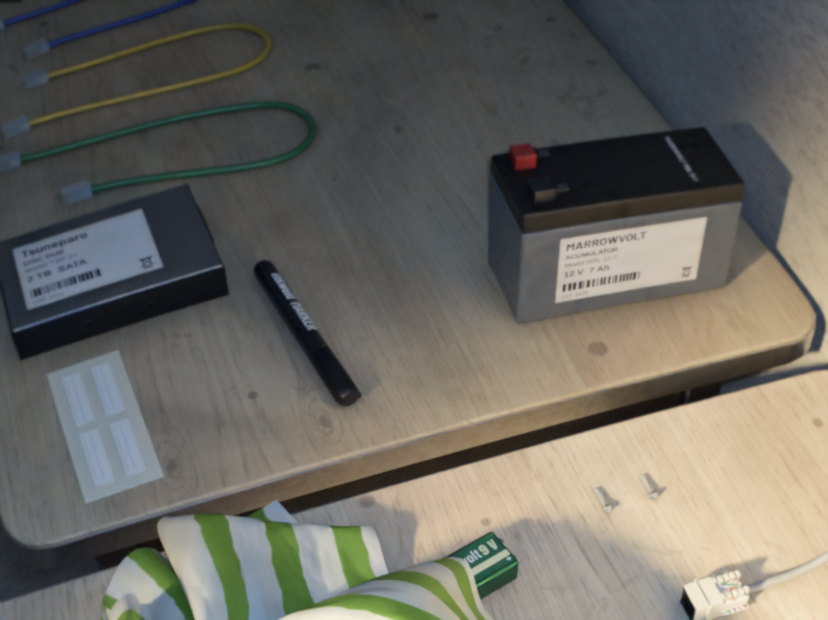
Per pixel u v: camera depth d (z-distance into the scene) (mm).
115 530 767
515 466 784
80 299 831
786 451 791
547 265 809
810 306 862
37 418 810
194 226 868
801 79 786
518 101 986
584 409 829
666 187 786
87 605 734
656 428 800
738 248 892
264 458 789
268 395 816
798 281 888
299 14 1064
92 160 954
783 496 772
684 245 824
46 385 825
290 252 888
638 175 792
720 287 868
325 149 952
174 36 1043
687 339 842
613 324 849
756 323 851
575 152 804
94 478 781
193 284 846
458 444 815
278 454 791
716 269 851
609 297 849
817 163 808
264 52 1022
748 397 815
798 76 788
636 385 827
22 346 829
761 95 843
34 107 999
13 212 923
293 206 916
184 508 774
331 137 961
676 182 789
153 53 1036
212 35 1049
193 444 796
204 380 824
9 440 801
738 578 725
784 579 733
